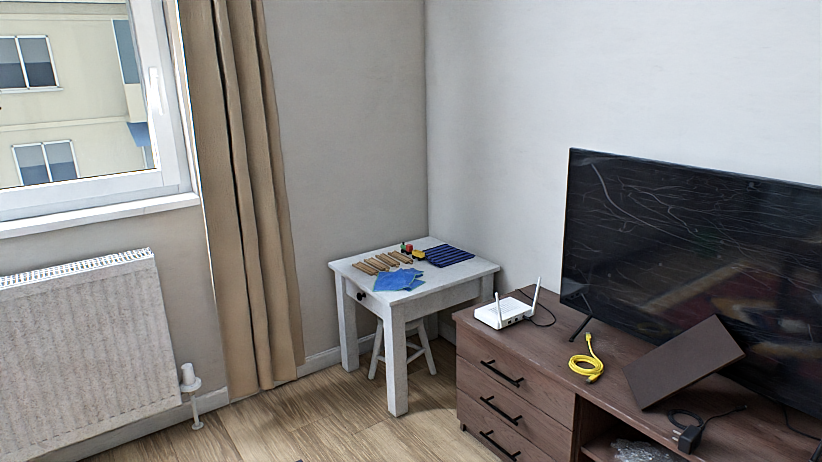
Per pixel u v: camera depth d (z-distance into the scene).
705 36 1.416
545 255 2.051
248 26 1.758
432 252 2.408
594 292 1.699
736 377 1.378
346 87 2.228
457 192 2.417
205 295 2.103
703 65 1.435
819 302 1.188
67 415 1.806
